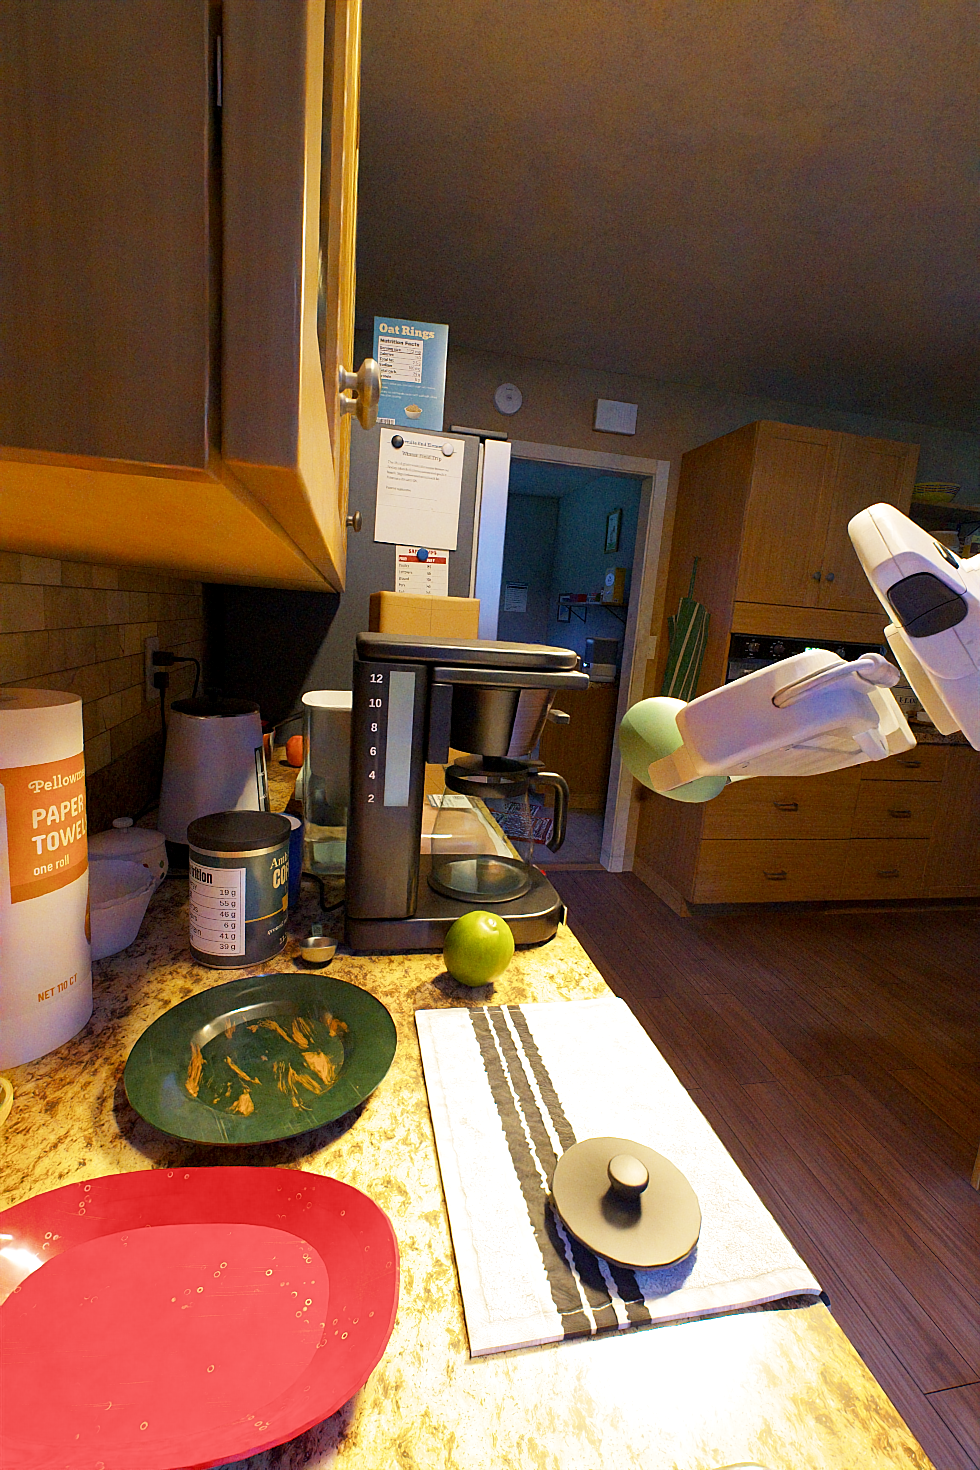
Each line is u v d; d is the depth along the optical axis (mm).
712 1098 1830
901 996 2443
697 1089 1862
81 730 527
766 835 2892
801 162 1583
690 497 3025
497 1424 303
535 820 4209
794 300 2229
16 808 472
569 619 5687
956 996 2473
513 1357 331
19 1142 435
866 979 2548
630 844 3460
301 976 618
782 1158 1638
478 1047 560
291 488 188
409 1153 450
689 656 2950
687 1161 455
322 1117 452
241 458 160
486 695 707
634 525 4463
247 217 151
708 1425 308
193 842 639
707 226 1860
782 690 283
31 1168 416
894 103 1391
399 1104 494
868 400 3085
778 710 288
